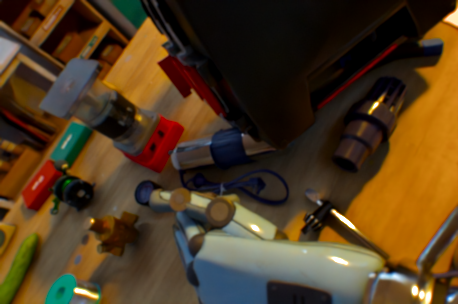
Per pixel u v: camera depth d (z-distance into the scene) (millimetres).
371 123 330
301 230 347
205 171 481
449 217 163
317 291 181
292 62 282
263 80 279
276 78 283
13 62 1755
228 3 240
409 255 302
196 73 308
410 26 324
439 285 165
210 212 225
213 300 214
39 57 2378
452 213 161
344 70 349
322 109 424
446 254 288
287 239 211
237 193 434
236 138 401
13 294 571
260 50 266
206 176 476
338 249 189
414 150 342
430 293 158
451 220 162
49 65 2444
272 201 397
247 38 257
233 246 204
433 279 166
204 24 240
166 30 339
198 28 240
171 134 529
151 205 244
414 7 306
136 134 495
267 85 283
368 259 183
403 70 389
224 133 419
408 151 344
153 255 461
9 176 2021
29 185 690
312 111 315
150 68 696
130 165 581
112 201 562
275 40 267
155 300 425
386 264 179
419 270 168
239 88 274
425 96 361
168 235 463
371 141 325
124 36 2542
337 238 342
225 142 409
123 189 561
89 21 2436
